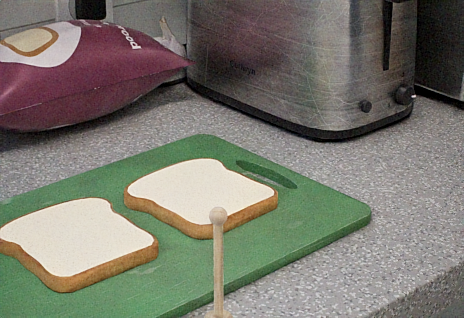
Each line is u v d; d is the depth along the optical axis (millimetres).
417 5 1062
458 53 1034
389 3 938
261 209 797
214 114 1046
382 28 948
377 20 940
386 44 956
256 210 792
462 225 806
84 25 1004
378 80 968
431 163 926
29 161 928
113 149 956
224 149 930
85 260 704
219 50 1042
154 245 727
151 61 1008
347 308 687
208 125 1016
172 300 678
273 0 954
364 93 959
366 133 997
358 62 940
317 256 758
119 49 986
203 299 687
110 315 658
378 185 880
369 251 765
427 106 1072
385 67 967
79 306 669
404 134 995
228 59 1034
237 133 996
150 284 698
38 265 697
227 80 1045
